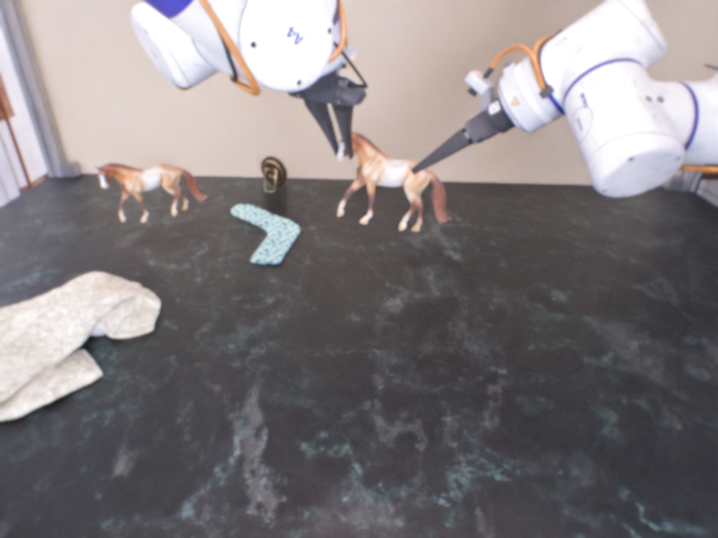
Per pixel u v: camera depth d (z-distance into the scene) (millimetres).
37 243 1065
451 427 648
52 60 1292
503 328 838
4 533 512
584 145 591
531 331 832
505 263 1034
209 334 806
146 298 844
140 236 1104
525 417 666
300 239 1109
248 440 622
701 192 2083
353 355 768
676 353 790
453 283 960
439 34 1255
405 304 894
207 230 1138
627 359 775
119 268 981
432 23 1242
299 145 1405
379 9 1226
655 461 608
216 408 667
